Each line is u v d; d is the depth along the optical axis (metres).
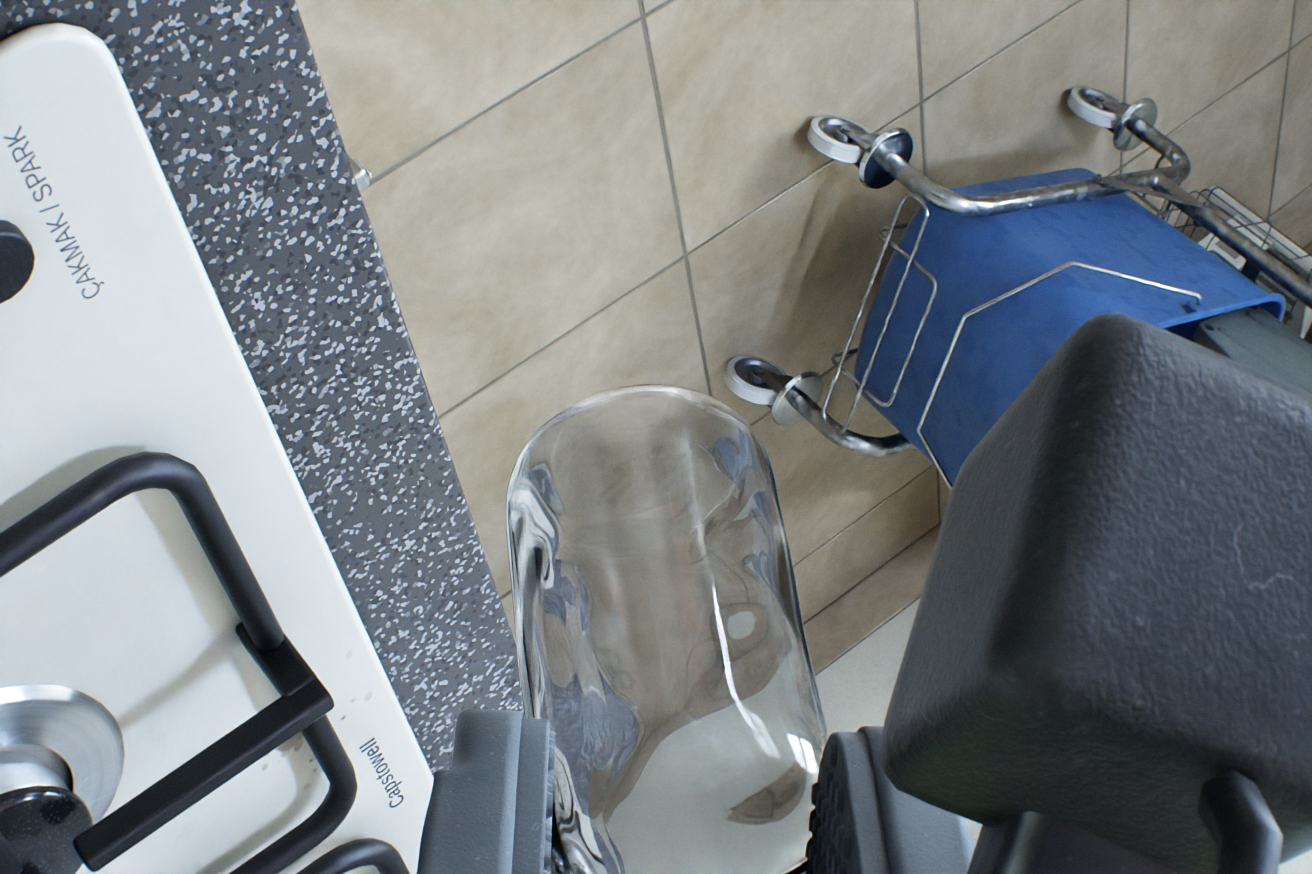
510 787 0.223
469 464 2.177
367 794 0.738
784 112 2.140
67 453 0.546
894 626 2.828
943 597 0.119
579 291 2.114
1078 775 0.109
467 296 2.013
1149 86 2.556
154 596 0.603
